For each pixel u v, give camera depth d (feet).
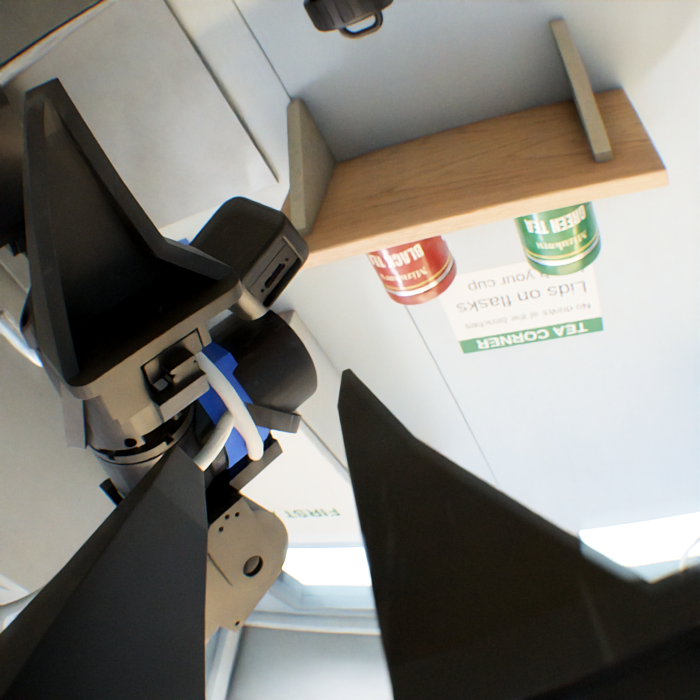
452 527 0.183
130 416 0.519
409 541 0.186
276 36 1.785
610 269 2.313
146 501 0.333
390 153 2.007
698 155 1.828
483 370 2.919
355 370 3.070
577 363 2.774
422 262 1.932
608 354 2.692
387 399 3.217
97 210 0.509
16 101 2.020
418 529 0.190
